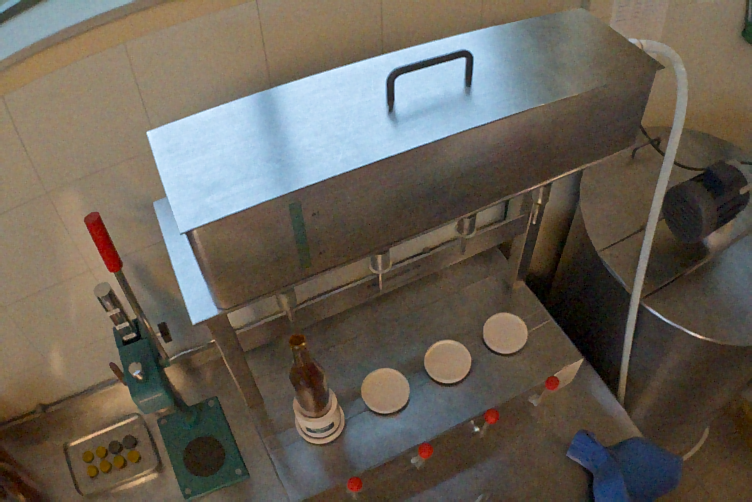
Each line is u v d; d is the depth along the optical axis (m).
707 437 2.032
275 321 0.980
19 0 0.720
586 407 1.230
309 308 0.999
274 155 0.574
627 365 1.281
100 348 1.149
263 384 1.169
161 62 0.799
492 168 0.666
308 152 0.576
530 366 1.182
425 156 0.599
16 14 0.731
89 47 0.722
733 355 1.105
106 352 1.166
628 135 0.757
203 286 0.645
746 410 1.950
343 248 0.641
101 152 0.850
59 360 1.111
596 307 1.307
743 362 1.129
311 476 1.043
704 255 1.205
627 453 1.127
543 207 1.119
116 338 0.935
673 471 1.108
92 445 1.179
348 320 1.397
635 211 1.299
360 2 0.887
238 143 0.588
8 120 0.722
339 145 0.581
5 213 0.822
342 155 0.571
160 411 0.938
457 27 1.011
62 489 1.100
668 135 1.480
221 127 0.606
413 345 1.223
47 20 0.687
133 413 1.219
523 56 0.685
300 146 0.582
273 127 0.603
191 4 0.758
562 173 0.745
